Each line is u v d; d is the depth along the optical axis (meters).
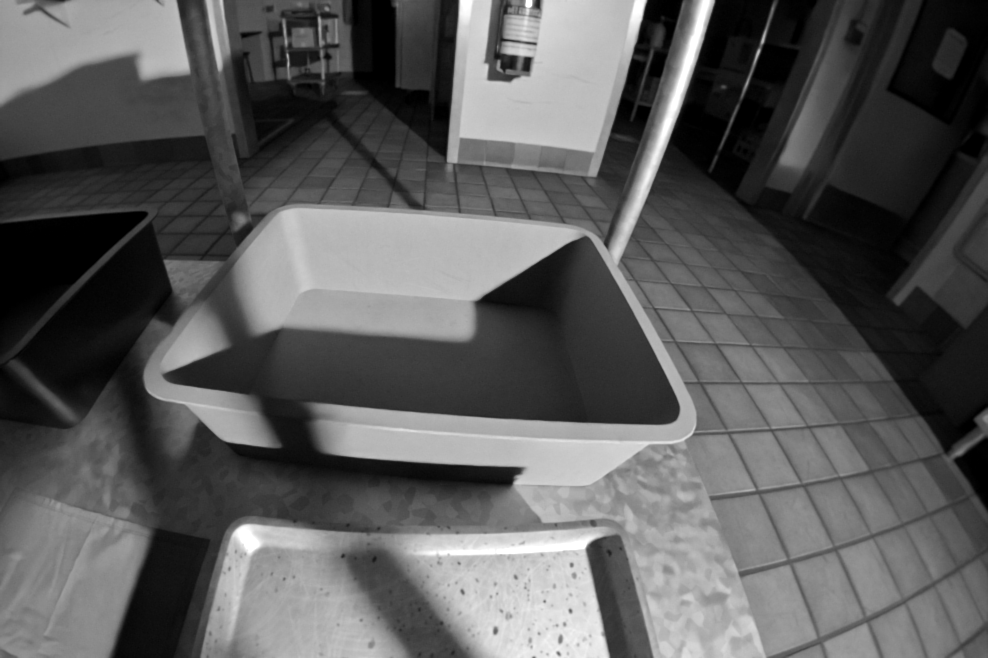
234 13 1.539
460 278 0.613
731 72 4.042
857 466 0.630
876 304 1.226
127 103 1.720
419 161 1.988
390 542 0.262
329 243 0.587
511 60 1.469
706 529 0.349
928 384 0.806
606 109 1.734
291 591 0.238
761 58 3.569
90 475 0.358
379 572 0.254
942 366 0.757
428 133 2.501
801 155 1.735
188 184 1.672
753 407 0.779
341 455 0.364
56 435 0.388
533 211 1.548
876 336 1.033
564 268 0.581
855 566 0.461
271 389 0.476
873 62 1.225
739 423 0.744
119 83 1.637
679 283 1.192
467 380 0.507
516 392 0.494
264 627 0.217
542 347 0.563
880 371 0.884
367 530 0.258
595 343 0.474
